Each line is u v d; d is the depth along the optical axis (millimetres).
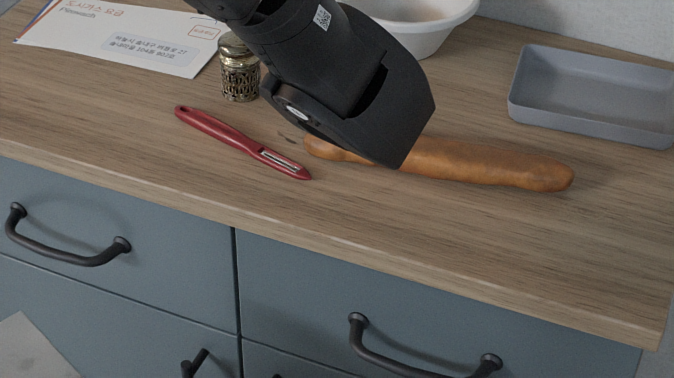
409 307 941
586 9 1149
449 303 919
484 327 920
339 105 737
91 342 1177
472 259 892
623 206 950
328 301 978
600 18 1148
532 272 881
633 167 994
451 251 899
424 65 1117
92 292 1117
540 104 1065
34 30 1150
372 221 926
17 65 1102
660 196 962
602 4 1137
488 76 1105
